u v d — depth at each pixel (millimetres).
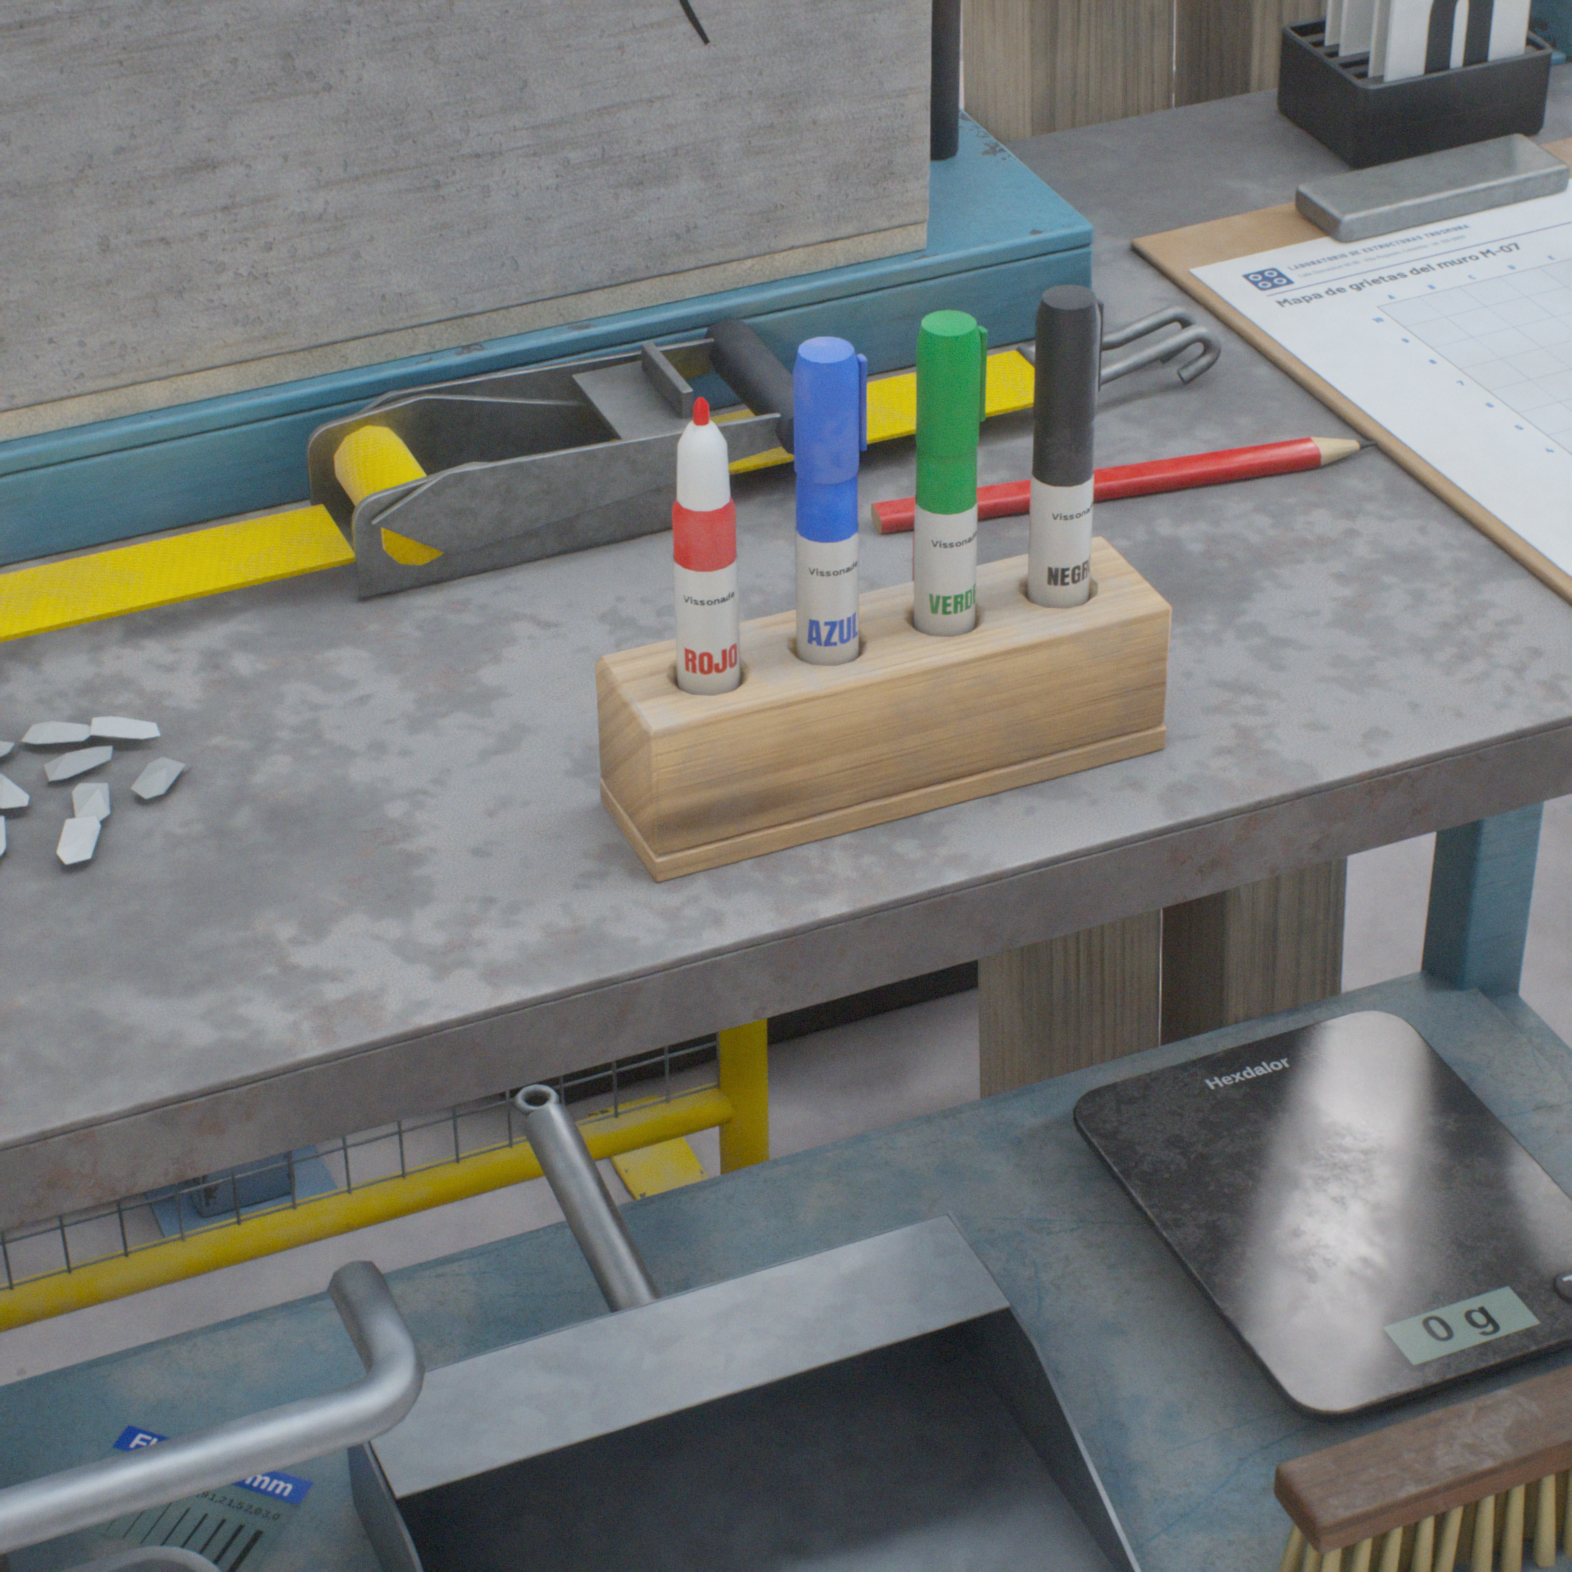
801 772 1000
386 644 1103
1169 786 1035
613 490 1133
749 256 1200
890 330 1231
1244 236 1313
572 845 1016
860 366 959
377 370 1163
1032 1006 1680
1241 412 1214
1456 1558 1386
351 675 1089
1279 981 1729
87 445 1131
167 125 1092
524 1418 1375
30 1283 1557
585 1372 1395
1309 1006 1679
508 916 989
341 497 1155
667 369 1149
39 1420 1461
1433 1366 1451
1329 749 1050
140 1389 1475
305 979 967
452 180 1140
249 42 1088
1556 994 1947
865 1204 1562
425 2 1104
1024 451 1194
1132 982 1691
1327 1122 1575
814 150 1188
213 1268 1584
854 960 1000
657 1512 1414
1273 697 1072
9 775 1048
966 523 994
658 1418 1456
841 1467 1432
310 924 987
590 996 968
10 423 1125
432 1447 1363
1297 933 1719
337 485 1152
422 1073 959
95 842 1013
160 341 1129
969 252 1227
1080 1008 1686
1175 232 1316
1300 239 1310
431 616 1115
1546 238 1306
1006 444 1198
